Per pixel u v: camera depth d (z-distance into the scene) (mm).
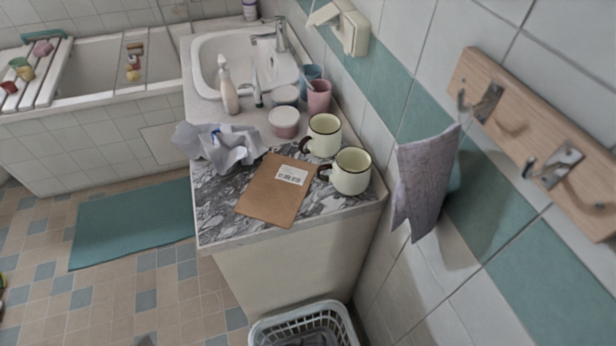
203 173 806
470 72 384
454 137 393
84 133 1557
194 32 1925
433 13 449
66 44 1715
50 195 1791
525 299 405
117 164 1766
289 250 815
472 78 383
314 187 774
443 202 536
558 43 292
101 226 1666
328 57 925
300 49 1165
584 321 331
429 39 470
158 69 2023
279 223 706
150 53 1939
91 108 1468
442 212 546
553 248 347
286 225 703
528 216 371
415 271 700
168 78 2084
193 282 1473
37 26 1717
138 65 1619
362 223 820
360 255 993
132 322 1360
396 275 811
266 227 703
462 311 554
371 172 781
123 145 1681
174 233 1634
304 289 1085
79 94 1969
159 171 1901
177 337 1321
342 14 677
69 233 1644
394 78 595
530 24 314
